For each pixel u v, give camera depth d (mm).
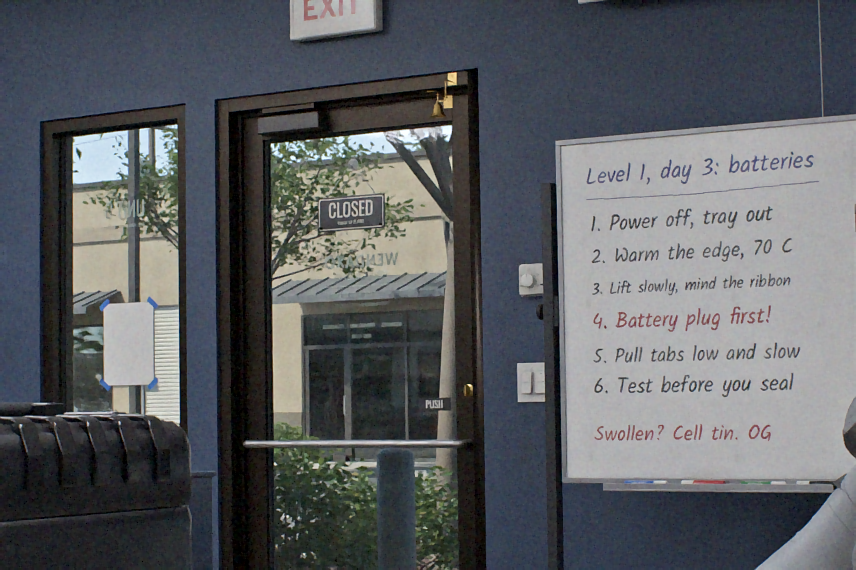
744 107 5097
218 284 6007
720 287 4608
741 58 5106
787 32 5041
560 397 4844
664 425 4670
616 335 4747
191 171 6063
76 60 6336
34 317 6386
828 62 4978
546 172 5401
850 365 4430
